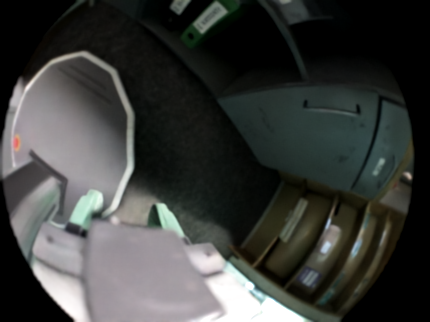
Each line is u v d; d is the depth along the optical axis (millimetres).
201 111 640
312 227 853
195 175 707
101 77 185
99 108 207
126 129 259
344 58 134
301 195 984
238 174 905
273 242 857
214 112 684
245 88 421
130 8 157
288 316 1021
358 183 258
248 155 923
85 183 218
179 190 671
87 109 189
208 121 676
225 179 843
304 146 407
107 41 267
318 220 846
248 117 509
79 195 208
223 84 550
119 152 261
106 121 226
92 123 206
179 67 512
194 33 322
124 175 279
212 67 496
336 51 169
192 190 718
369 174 185
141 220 578
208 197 796
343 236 544
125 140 264
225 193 875
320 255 619
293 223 856
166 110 541
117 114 238
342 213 677
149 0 144
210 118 679
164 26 312
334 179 384
